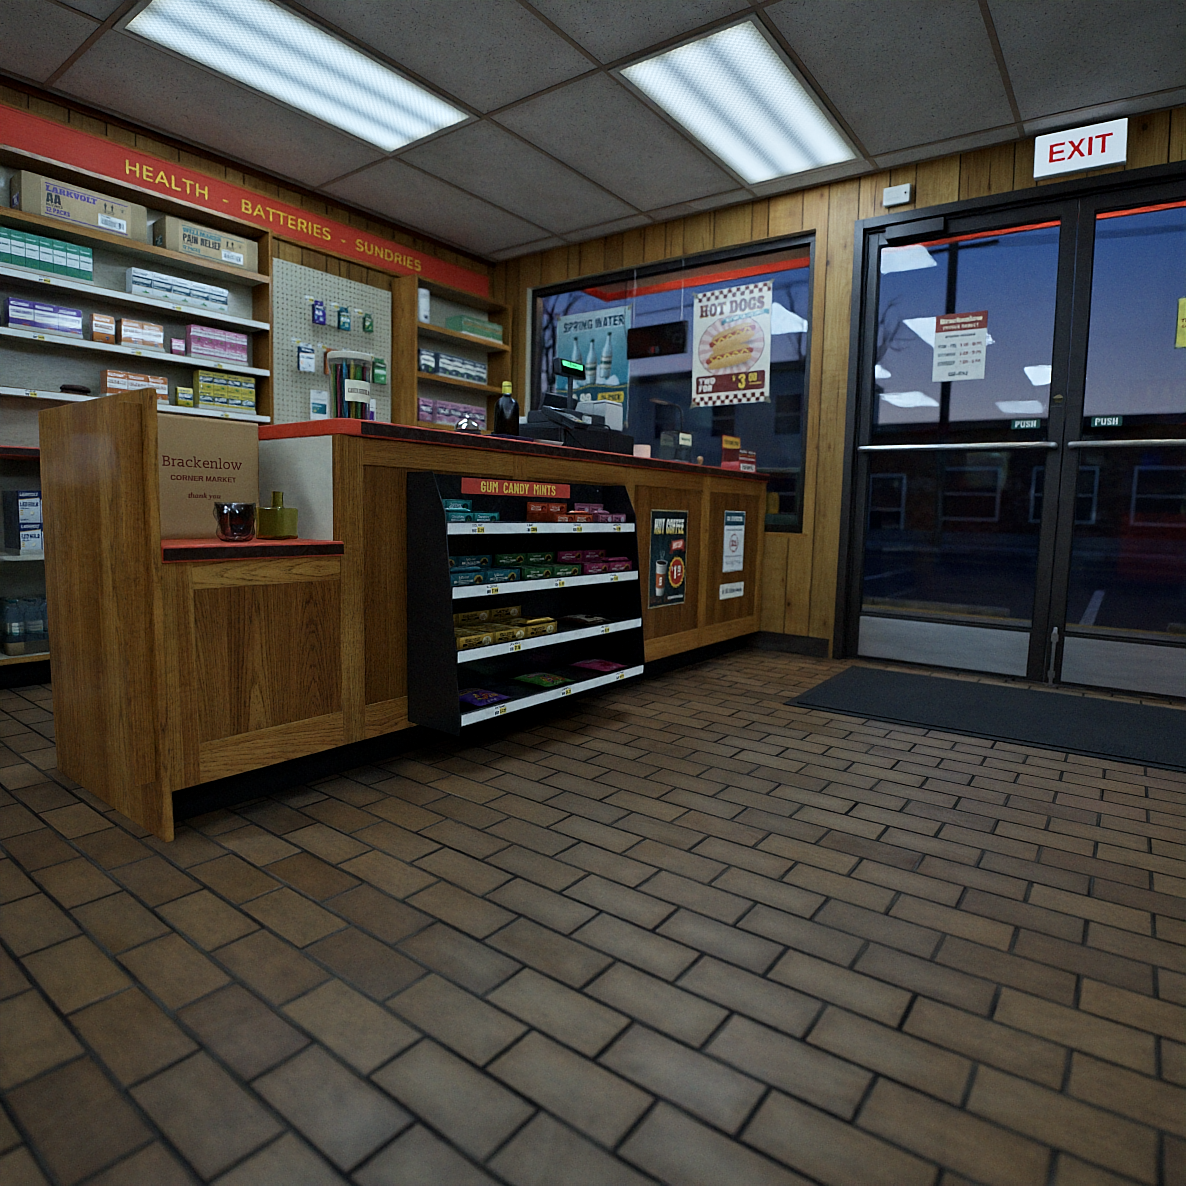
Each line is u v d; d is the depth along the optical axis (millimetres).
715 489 3370
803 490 3772
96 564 1617
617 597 2653
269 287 3470
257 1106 842
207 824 1604
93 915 1226
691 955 1174
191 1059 911
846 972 1134
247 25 2408
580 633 2314
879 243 3461
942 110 2848
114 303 3068
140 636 1457
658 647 3077
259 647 1666
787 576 3809
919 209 3295
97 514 1594
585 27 2423
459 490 2104
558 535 2479
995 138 3041
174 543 1539
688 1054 952
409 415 4213
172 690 1510
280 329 3690
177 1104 838
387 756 2070
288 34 2460
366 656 1906
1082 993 1079
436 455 2032
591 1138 815
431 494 1901
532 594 2397
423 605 1950
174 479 1708
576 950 1182
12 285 2781
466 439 2090
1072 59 2469
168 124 3078
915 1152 799
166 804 1499
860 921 1282
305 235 3739
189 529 1744
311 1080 887
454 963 1137
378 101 2891
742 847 1568
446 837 1582
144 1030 958
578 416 2876
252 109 2964
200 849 1485
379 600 1925
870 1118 848
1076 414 3039
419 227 4260
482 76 2723
